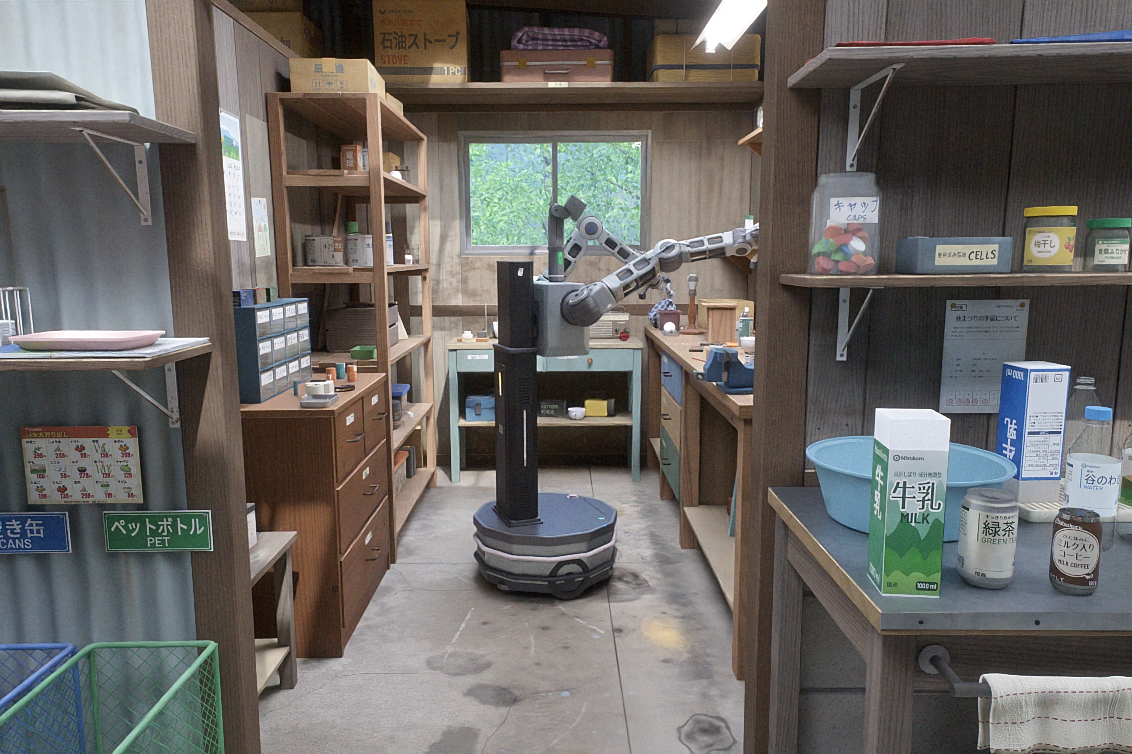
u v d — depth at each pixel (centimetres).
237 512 160.1
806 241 149.1
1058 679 97.6
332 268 319.6
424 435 492.2
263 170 307.1
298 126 349.8
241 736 163.7
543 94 434.5
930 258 135.2
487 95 436.7
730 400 241.1
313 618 258.2
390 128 383.9
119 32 144.3
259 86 304.9
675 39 417.4
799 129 146.1
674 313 464.0
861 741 164.4
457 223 473.0
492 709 230.3
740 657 243.9
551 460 494.4
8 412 154.1
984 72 134.2
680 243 289.7
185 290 150.2
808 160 146.9
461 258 476.1
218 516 156.7
